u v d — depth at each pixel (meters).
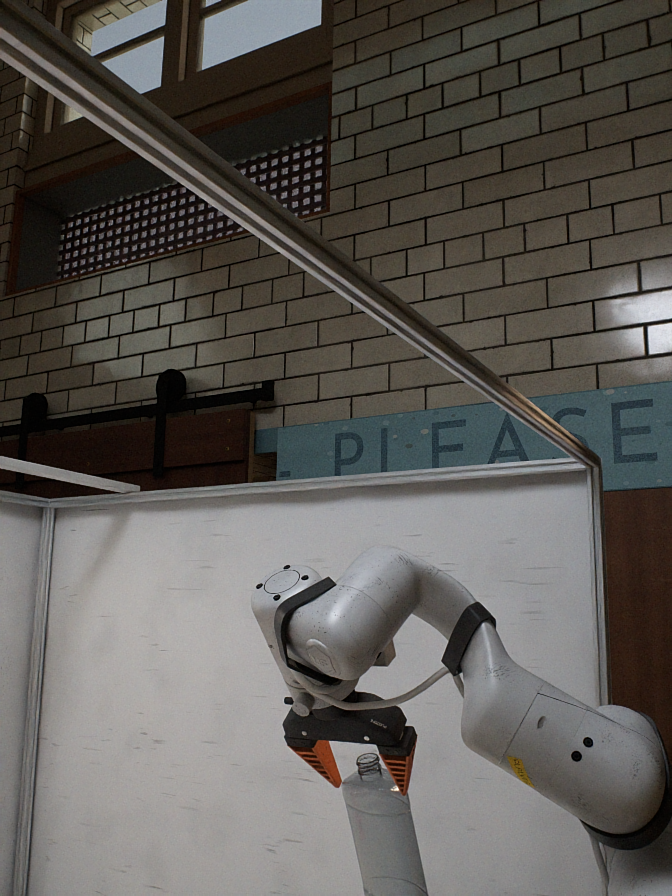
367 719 0.865
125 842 1.721
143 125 0.450
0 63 3.849
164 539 1.817
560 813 1.328
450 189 2.544
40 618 1.921
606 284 2.253
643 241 2.224
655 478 2.095
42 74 0.406
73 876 1.773
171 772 1.704
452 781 1.422
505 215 2.437
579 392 2.229
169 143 0.468
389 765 0.896
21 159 3.672
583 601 1.371
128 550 1.858
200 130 3.136
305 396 2.672
